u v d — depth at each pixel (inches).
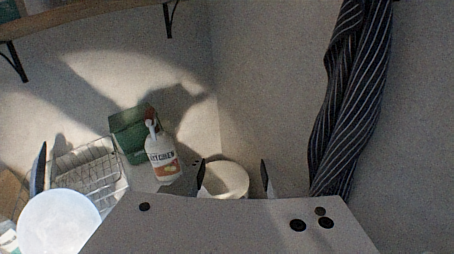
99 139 26.37
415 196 12.78
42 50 17.81
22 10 14.17
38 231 8.98
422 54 9.45
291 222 3.07
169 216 3.31
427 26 8.39
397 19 10.00
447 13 6.96
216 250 2.59
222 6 26.63
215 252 2.55
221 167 37.92
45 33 17.19
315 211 3.23
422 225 12.39
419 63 9.89
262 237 2.81
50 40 17.97
